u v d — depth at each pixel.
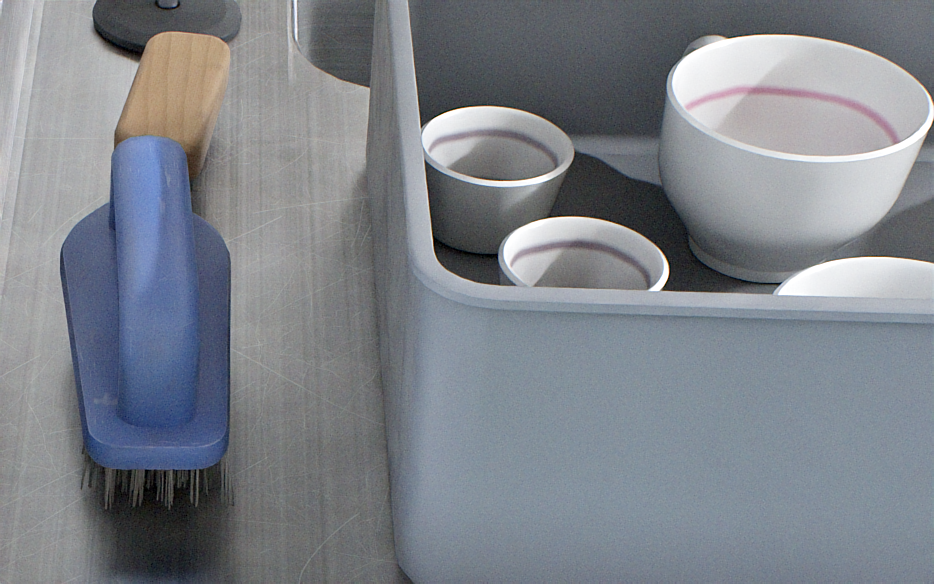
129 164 0.775
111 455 0.734
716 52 0.870
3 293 0.859
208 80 0.918
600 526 0.699
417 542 0.716
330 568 0.741
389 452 0.771
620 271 0.832
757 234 0.834
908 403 0.659
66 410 0.804
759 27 0.909
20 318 0.847
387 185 0.802
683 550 0.704
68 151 0.939
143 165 0.772
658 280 0.801
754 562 0.707
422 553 0.717
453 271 0.871
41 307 0.853
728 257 0.859
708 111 0.885
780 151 0.895
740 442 0.672
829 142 0.887
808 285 0.762
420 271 0.645
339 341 0.840
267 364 0.828
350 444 0.792
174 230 0.742
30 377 0.819
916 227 0.899
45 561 0.741
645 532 0.700
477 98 0.932
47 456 0.783
